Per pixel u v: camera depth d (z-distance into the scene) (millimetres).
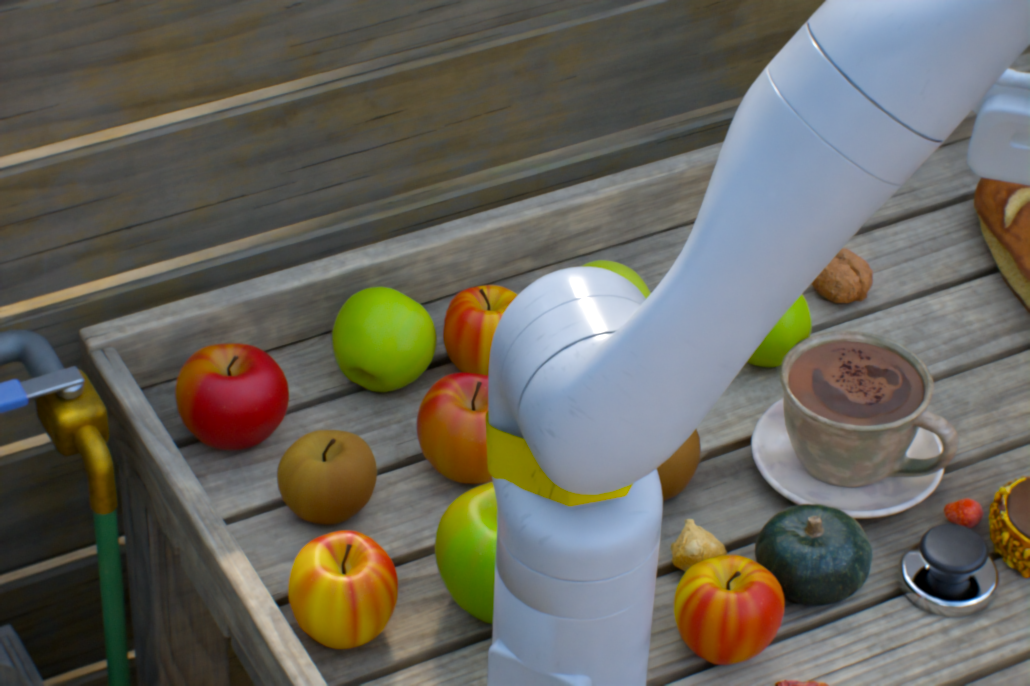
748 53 2052
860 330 1923
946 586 1713
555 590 1486
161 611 1899
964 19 1291
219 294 1840
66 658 2090
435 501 1771
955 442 1744
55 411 1710
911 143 1325
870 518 1774
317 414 1832
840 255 1936
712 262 1351
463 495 1672
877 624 1700
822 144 1322
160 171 1844
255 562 1721
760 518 1770
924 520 1774
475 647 1671
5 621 2033
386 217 1973
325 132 1895
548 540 1467
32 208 1810
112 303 1895
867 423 1736
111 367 1785
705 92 2055
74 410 1709
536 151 2006
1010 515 1736
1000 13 1289
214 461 1792
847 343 1797
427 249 1893
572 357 1387
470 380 1769
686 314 1361
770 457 1798
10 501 1962
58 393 1714
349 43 1856
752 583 1636
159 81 1797
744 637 1628
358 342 1813
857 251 1994
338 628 1630
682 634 1650
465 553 1636
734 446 1832
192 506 1686
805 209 1337
